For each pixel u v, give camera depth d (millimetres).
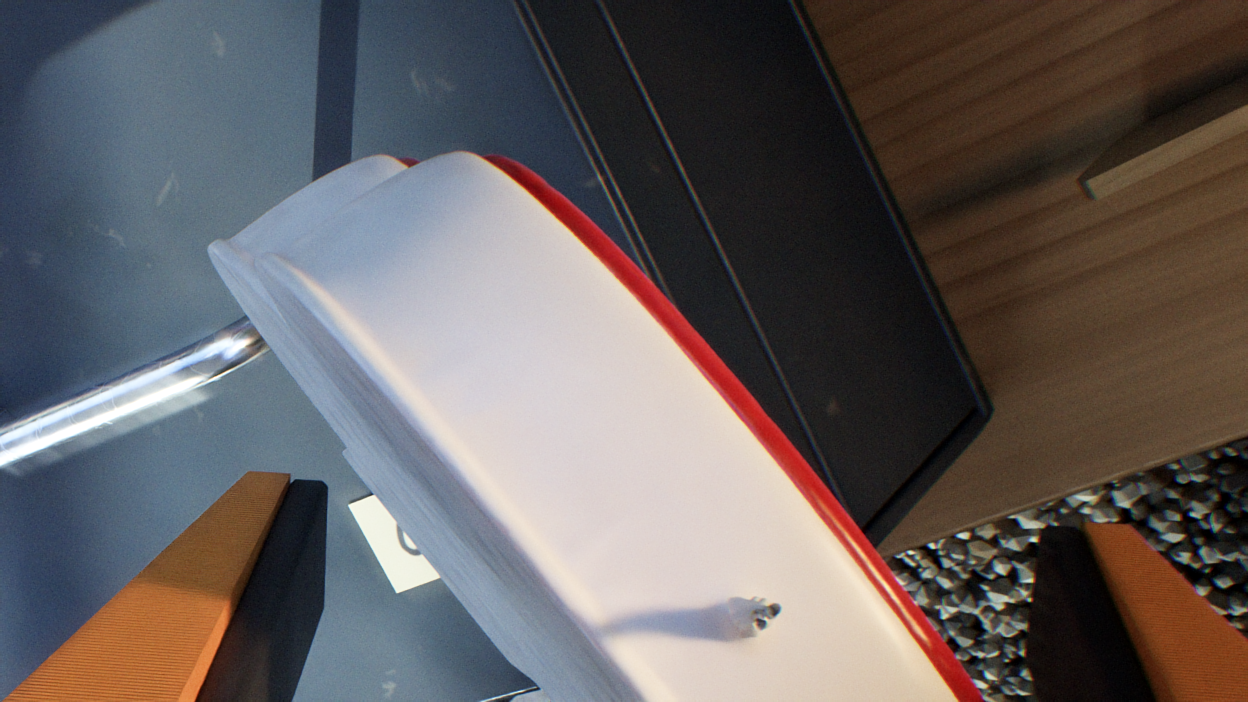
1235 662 118
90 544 528
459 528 140
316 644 506
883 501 467
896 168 494
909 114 488
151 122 475
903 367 483
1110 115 468
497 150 439
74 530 529
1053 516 1467
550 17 431
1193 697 113
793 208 469
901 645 117
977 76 478
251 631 123
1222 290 470
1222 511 1413
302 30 450
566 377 117
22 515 535
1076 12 464
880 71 488
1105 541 135
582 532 116
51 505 529
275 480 143
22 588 544
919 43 482
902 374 482
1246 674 116
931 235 496
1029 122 477
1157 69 460
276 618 125
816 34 492
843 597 116
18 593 545
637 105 443
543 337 118
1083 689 123
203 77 465
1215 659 118
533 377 117
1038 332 492
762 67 474
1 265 510
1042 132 476
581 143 430
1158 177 468
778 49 479
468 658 488
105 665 115
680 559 116
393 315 120
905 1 480
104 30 472
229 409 494
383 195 127
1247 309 469
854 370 470
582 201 434
